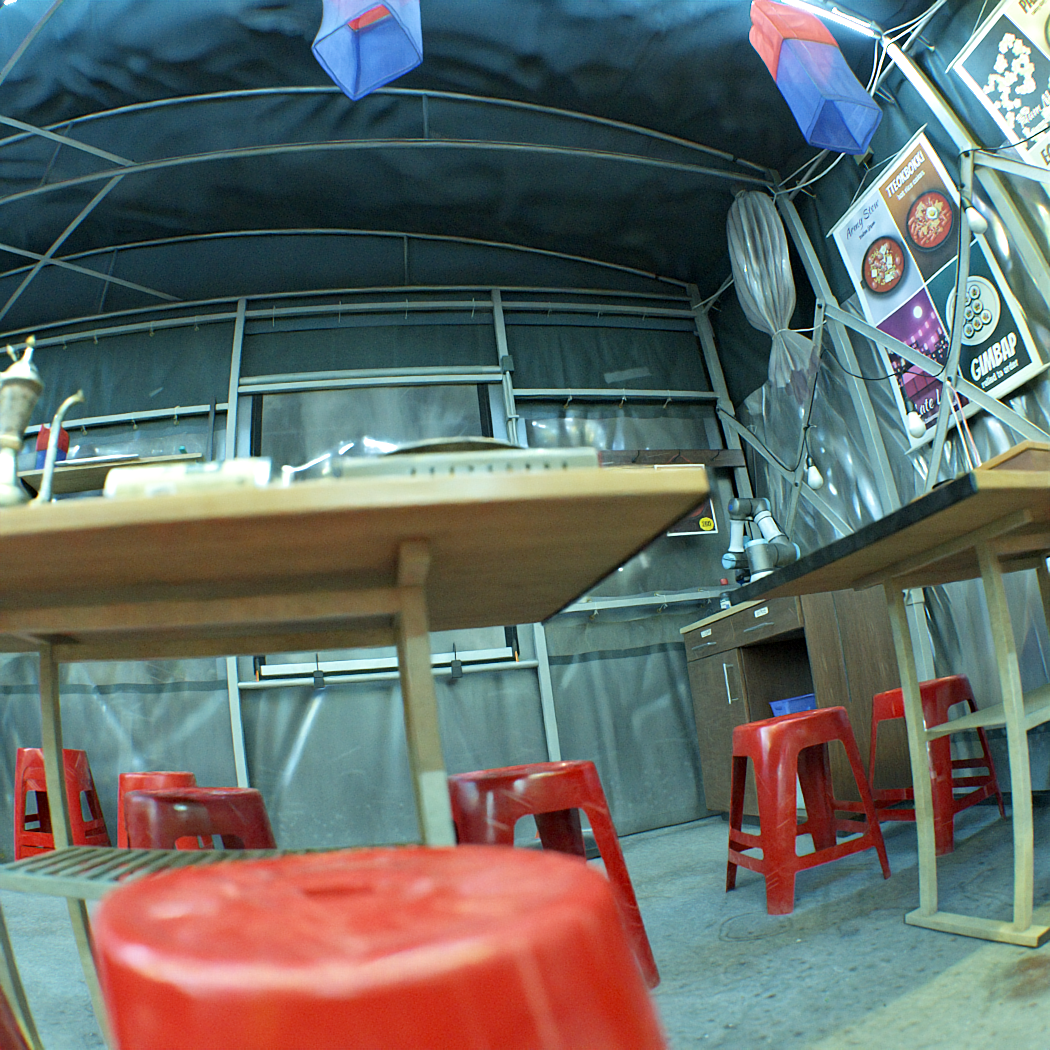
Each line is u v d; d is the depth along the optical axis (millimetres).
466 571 746
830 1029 719
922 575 1167
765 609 2231
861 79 1952
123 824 1842
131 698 2359
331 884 347
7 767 2121
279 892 328
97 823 1944
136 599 682
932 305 1898
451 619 1036
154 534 490
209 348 2832
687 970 1102
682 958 1175
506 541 649
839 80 1260
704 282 3456
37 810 1930
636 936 1074
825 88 1248
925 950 878
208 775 2353
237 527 506
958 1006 642
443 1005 205
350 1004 191
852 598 2101
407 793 2537
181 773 2012
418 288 3108
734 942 1206
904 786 1959
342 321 3033
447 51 2028
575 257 3370
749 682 2403
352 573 692
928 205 1801
